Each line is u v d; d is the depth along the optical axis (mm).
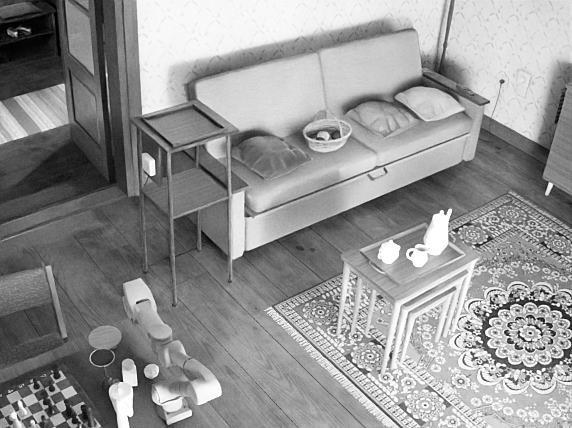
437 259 3378
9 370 2388
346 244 4317
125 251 4144
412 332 3720
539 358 3595
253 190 3931
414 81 5002
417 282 3246
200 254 4162
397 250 3301
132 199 4577
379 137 4476
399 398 3347
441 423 3231
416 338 3685
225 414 3225
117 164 4564
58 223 4324
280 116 4391
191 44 4297
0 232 4215
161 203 3555
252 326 3705
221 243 4067
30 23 6398
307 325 3725
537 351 3637
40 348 2875
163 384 2216
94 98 4468
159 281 3948
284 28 4685
